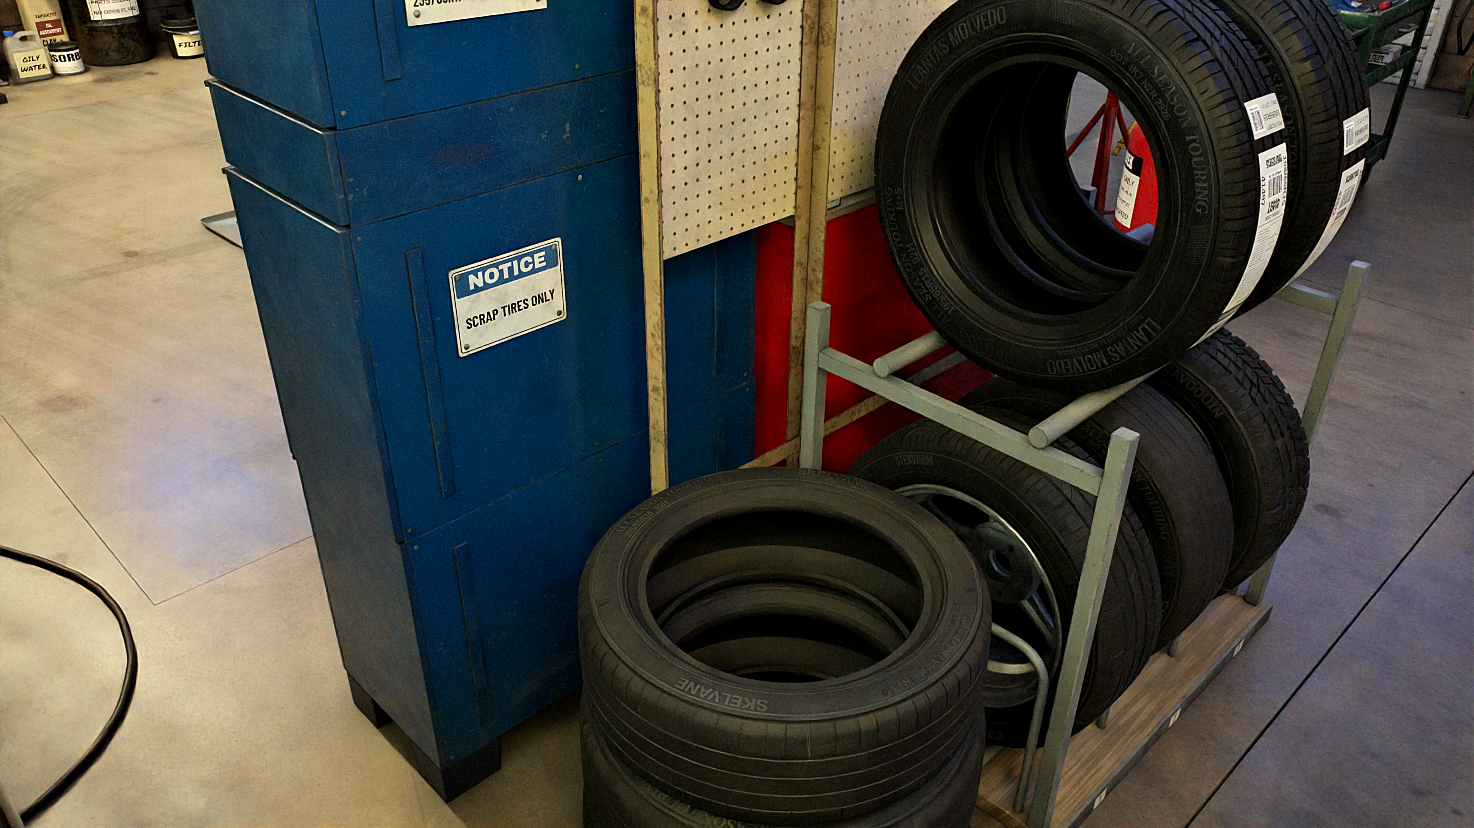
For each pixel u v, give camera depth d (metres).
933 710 1.465
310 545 2.703
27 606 2.499
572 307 1.803
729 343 2.117
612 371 1.923
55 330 3.668
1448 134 5.817
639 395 1.994
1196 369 2.156
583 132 1.687
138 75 6.477
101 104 5.951
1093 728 2.176
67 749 2.147
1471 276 4.215
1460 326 3.840
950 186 1.984
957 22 1.657
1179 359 2.173
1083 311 1.702
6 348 3.555
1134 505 2.023
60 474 2.949
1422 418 3.299
